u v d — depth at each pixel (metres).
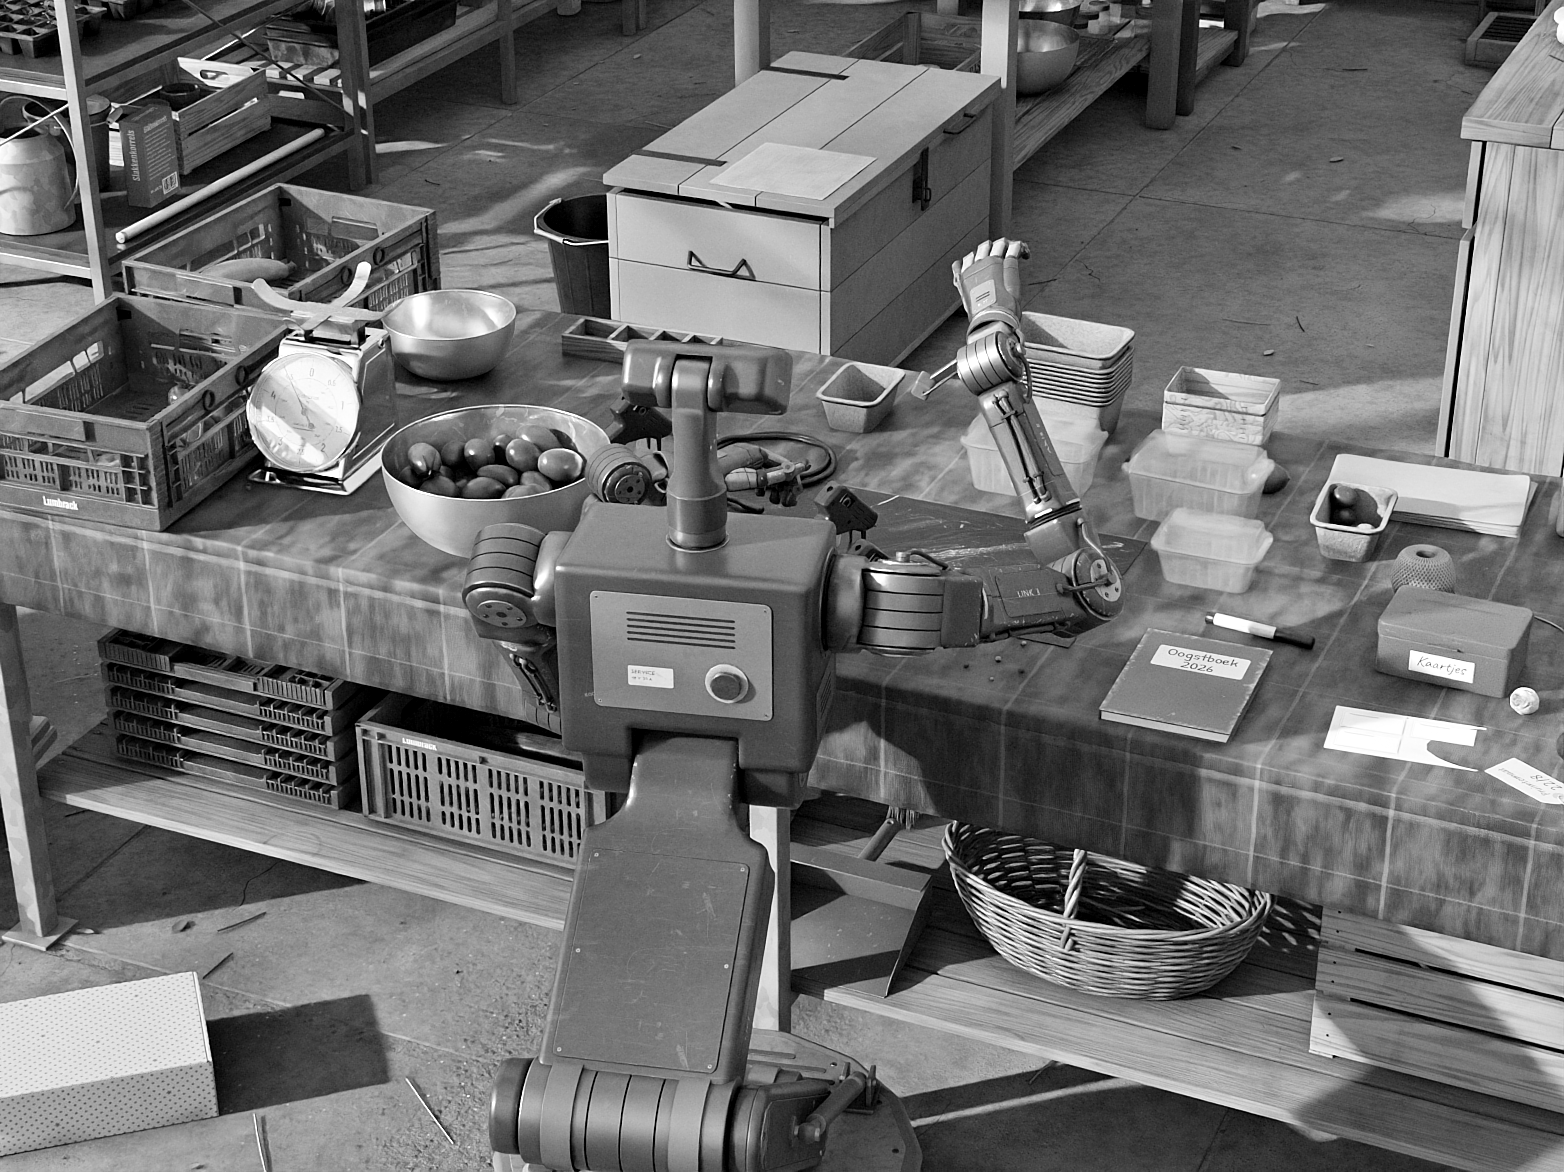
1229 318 6.406
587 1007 2.938
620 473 3.236
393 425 3.923
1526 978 3.359
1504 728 3.217
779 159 5.716
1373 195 7.142
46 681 4.918
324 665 3.681
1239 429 3.824
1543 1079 3.410
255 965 4.144
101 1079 3.752
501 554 3.056
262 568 3.653
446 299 4.239
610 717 3.030
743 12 6.529
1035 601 3.143
